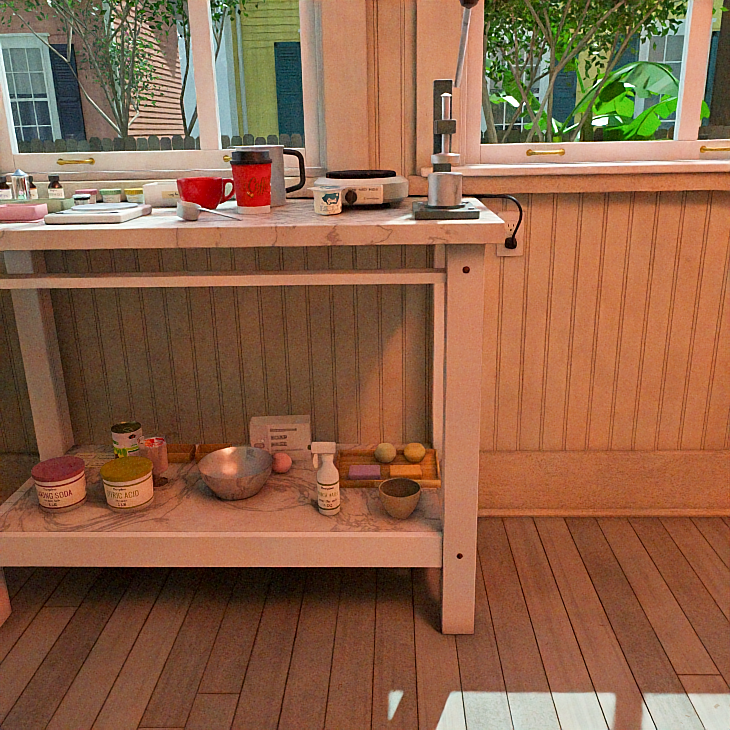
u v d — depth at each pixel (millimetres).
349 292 1908
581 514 2051
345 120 1753
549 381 1967
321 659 1519
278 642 1573
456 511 1489
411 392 1990
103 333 1967
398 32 1708
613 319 1907
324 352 1963
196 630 1617
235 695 1427
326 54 1708
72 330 1967
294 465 1861
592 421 1999
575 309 1902
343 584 1771
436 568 1826
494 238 1283
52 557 1569
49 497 1633
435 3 1666
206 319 1945
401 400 1999
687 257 1850
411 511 1583
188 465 1873
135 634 1607
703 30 1712
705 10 1699
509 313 1912
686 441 2009
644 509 2053
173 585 1779
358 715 1372
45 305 1861
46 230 1305
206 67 1774
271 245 1300
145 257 1897
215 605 1701
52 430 1936
